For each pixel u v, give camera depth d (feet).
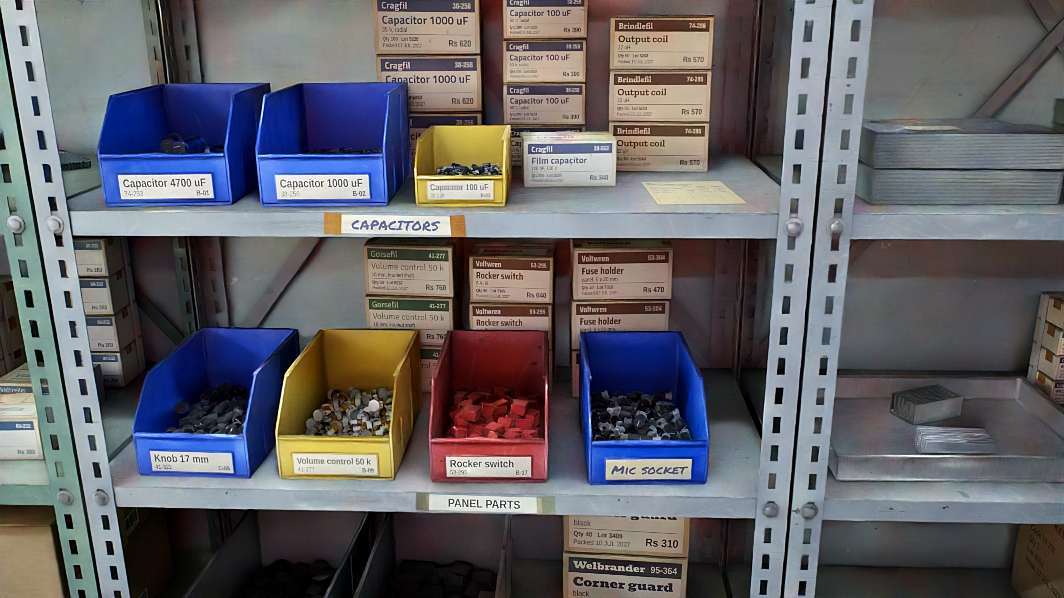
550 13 4.227
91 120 4.919
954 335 5.051
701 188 3.862
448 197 3.527
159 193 3.577
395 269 4.631
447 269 4.596
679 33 4.067
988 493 3.783
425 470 4.006
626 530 4.783
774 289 3.489
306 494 3.862
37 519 4.146
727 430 4.362
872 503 3.749
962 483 3.863
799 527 3.789
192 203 3.602
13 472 4.015
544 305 4.641
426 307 4.669
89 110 4.903
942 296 4.988
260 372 4.040
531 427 4.204
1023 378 4.603
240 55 4.779
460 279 4.799
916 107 4.696
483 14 4.623
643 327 4.624
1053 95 4.647
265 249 5.090
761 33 4.468
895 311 5.026
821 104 3.276
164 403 4.182
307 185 3.538
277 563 5.236
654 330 4.629
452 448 3.852
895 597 5.164
